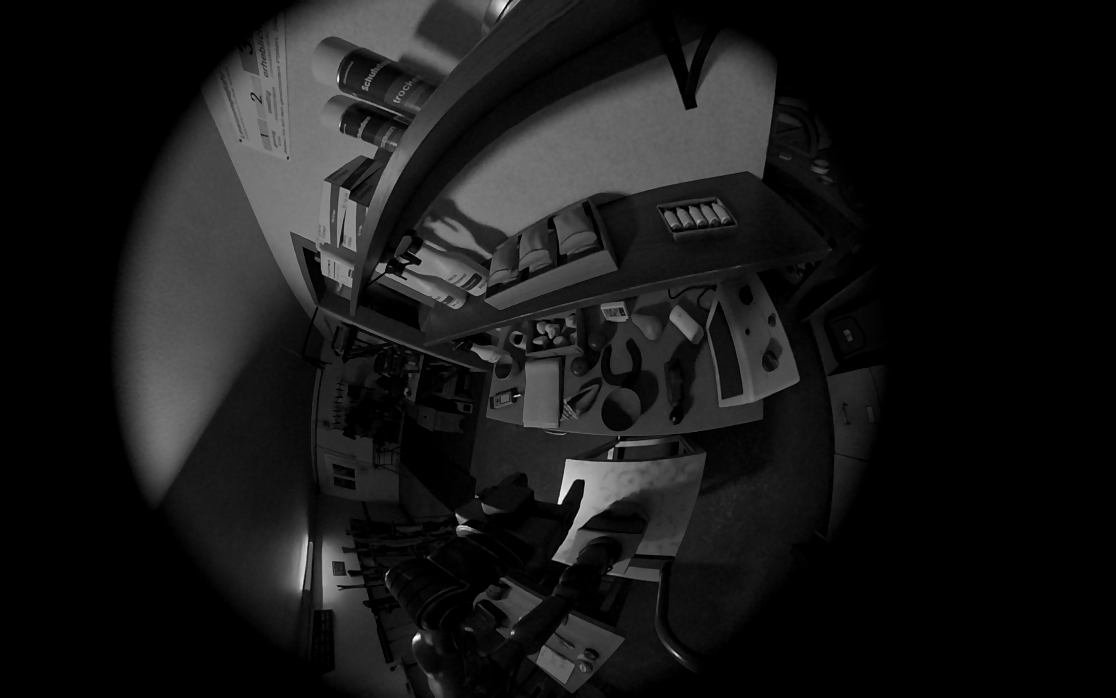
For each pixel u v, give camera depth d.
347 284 0.440
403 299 4.420
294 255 0.463
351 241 0.271
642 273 0.209
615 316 0.556
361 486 2.676
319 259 0.350
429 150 0.119
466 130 0.164
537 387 0.702
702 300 0.342
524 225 0.406
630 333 0.528
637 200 0.228
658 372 0.423
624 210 0.249
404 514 2.832
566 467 0.606
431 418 2.098
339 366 3.119
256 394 0.422
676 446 0.727
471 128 0.178
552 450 1.429
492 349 0.818
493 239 0.465
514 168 0.264
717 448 0.454
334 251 0.324
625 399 0.466
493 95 0.071
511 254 0.352
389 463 3.440
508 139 0.200
